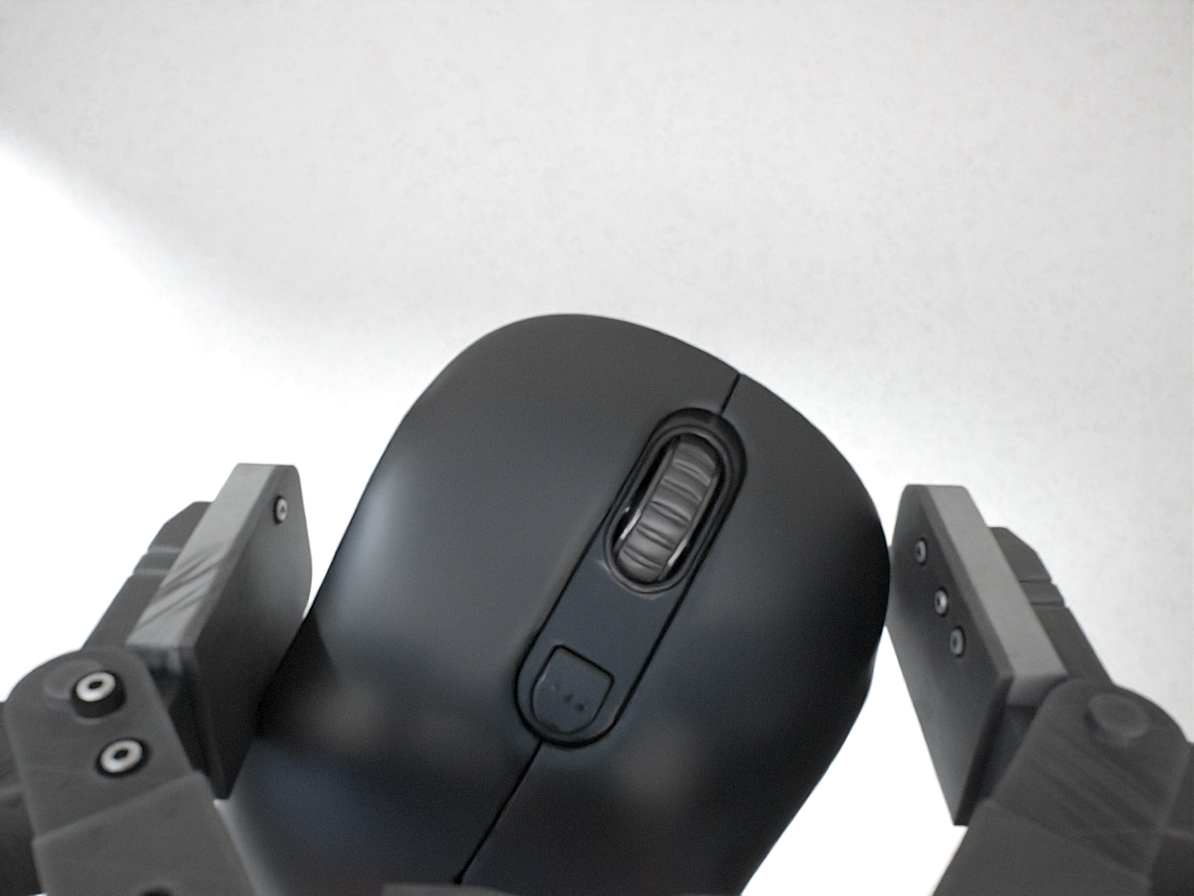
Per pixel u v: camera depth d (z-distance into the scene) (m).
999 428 0.426
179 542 0.121
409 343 0.437
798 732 0.121
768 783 0.120
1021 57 0.452
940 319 0.434
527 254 0.442
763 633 0.121
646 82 0.453
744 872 0.120
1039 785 0.086
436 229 0.445
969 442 0.425
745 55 0.454
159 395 0.435
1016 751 0.098
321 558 0.423
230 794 0.112
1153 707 0.094
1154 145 0.444
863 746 0.407
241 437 0.432
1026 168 0.443
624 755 0.116
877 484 0.423
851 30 0.455
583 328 0.130
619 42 0.457
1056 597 0.115
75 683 0.091
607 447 0.123
